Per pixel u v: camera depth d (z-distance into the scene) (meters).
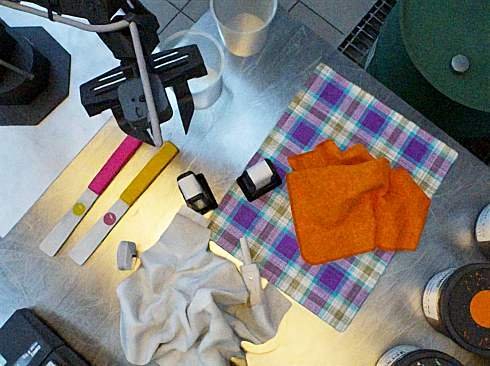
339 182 0.799
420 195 0.809
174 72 0.602
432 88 1.002
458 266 0.818
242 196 0.834
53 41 1.036
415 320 0.805
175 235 0.799
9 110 1.013
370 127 0.852
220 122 0.857
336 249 0.816
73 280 0.816
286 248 0.821
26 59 0.953
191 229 0.805
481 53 1.016
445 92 0.990
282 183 0.838
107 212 0.825
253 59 0.875
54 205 0.835
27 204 0.991
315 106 0.858
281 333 0.802
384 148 0.847
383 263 0.816
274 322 0.778
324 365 0.794
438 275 0.787
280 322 0.805
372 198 0.808
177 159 0.847
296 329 0.803
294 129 0.852
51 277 0.816
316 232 0.822
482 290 0.698
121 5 0.553
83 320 0.806
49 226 0.830
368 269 0.815
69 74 1.030
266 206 0.832
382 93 0.865
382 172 0.787
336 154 0.814
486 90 1.003
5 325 0.769
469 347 0.683
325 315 0.804
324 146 0.836
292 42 0.880
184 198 0.830
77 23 0.546
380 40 1.199
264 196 0.834
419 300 0.810
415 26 1.025
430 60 1.014
